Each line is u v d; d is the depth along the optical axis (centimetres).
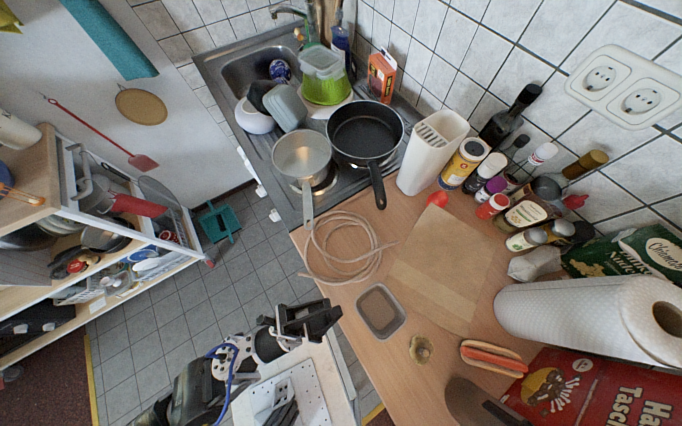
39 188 67.4
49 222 86.7
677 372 34.0
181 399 33.0
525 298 40.3
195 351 122.0
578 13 34.2
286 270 140.5
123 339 124.8
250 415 73.6
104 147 96.7
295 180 55.4
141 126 98.4
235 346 32.5
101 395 114.0
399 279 51.1
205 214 158.1
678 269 36.0
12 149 74.3
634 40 31.1
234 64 90.8
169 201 120.7
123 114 90.5
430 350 44.2
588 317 28.9
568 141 43.6
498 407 29.2
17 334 101.6
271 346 32.3
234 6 84.9
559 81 40.2
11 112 74.2
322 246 54.3
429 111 70.9
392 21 65.3
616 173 40.0
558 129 44.0
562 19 36.0
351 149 65.1
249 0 86.0
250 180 163.7
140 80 86.2
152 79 88.0
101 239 96.4
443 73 59.6
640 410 26.4
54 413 111.1
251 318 128.8
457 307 48.4
